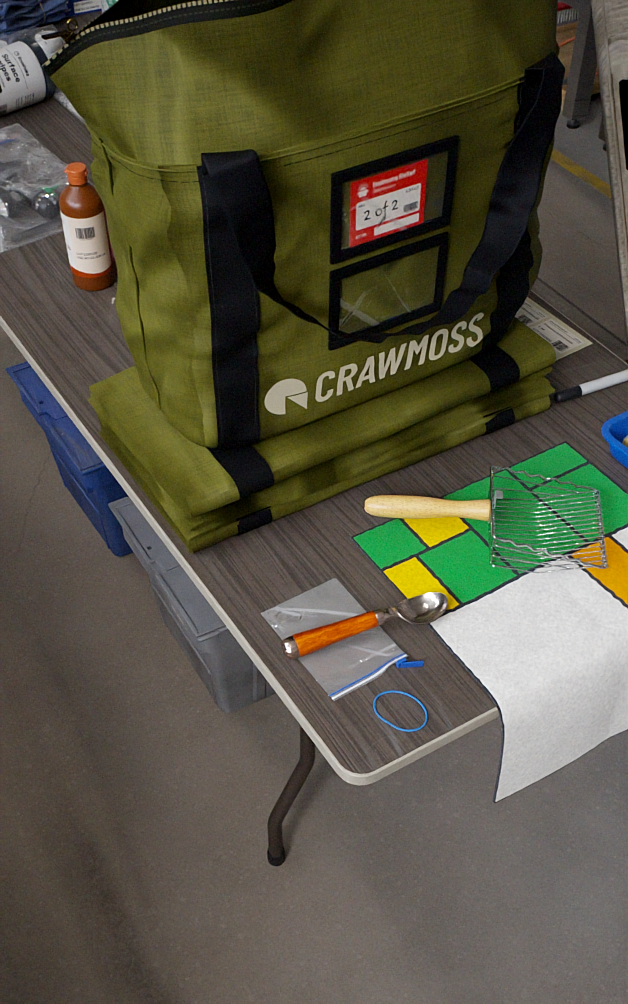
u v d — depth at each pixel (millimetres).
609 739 2168
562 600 1391
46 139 2135
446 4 1160
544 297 3105
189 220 1144
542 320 1770
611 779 2110
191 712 2204
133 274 1275
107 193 1232
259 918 1929
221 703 2170
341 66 1130
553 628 1360
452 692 1306
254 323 1250
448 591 1402
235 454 1407
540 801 2079
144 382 1431
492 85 1224
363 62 1139
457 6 1165
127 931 1912
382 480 1535
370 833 2035
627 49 1670
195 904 1945
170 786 2096
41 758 2135
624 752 2149
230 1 1049
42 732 2173
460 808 2069
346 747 1256
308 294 1270
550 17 1251
